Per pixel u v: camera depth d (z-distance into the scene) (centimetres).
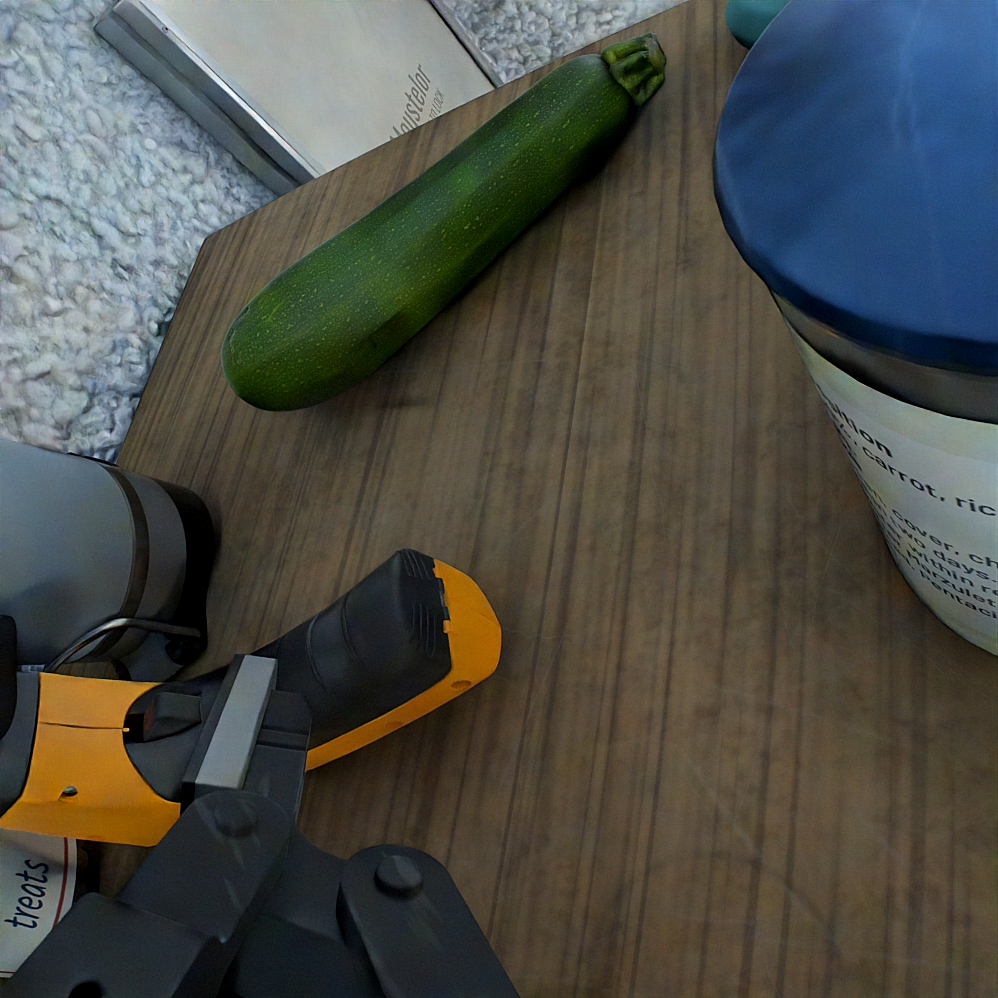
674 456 21.9
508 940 18.2
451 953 7.3
